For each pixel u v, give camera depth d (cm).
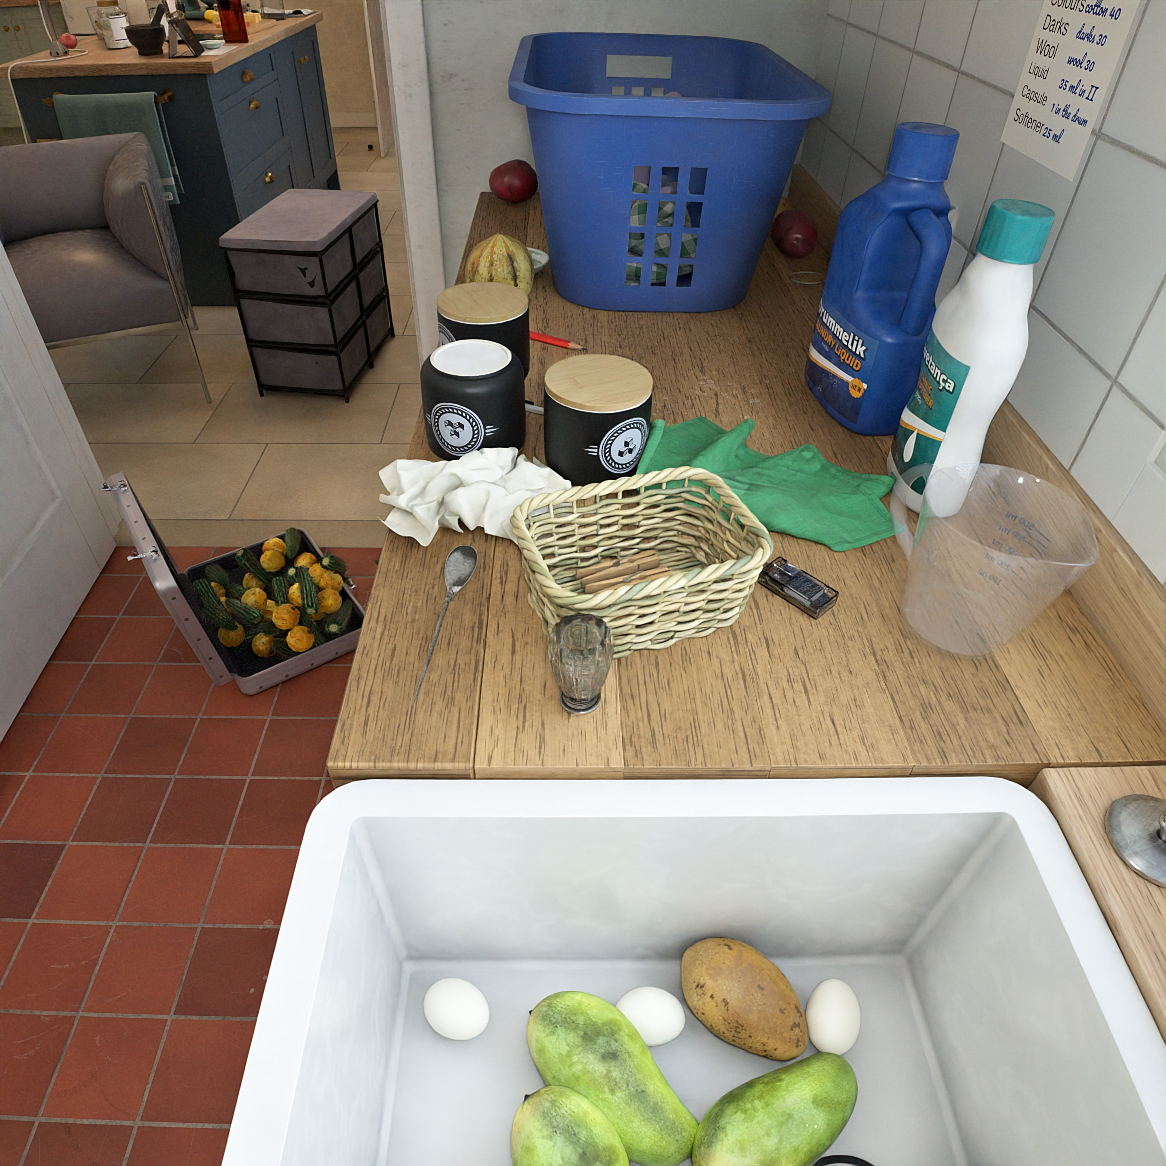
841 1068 55.3
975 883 54.7
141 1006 121.7
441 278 158.2
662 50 126.5
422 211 149.4
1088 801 50.0
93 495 199.5
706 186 92.6
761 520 69.5
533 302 107.6
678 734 53.5
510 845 51.9
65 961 126.3
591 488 61.4
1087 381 64.8
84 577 189.9
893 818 50.7
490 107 138.9
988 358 61.5
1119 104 59.9
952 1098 56.3
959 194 85.8
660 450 79.5
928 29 92.1
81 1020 119.6
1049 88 68.8
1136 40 57.6
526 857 53.0
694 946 60.7
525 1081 57.7
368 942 52.8
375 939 54.7
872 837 52.3
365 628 60.2
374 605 62.1
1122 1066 39.4
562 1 128.1
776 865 54.4
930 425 68.5
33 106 270.6
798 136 91.1
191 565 201.4
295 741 161.3
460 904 57.4
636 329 101.8
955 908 57.3
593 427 68.6
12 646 162.0
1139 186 58.1
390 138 527.9
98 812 147.3
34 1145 106.5
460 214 151.5
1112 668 58.9
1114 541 60.3
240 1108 36.9
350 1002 48.0
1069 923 44.8
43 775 153.0
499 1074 58.0
